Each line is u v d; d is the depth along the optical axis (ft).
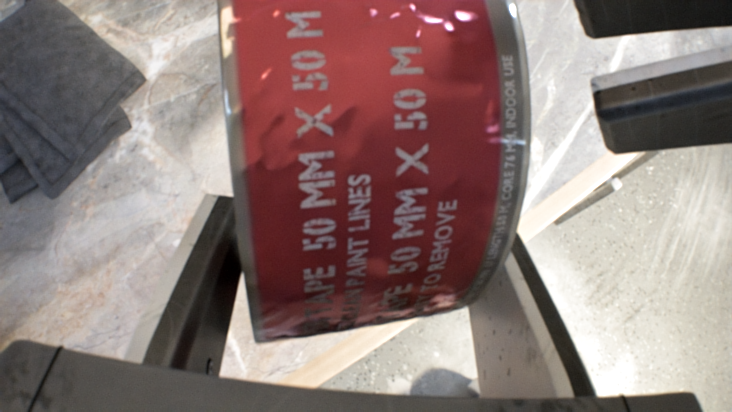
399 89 0.256
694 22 0.308
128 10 1.327
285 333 0.337
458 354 3.978
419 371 3.935
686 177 4.457
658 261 4.227
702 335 4.054
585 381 0.242
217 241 0.315
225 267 0.317
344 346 1.120
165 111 1.246
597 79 0.282
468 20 0.264
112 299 1.119
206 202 0.356
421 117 0.262
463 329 4.031
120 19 1.319
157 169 1.205
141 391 0.165
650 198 4.382
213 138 1.230
